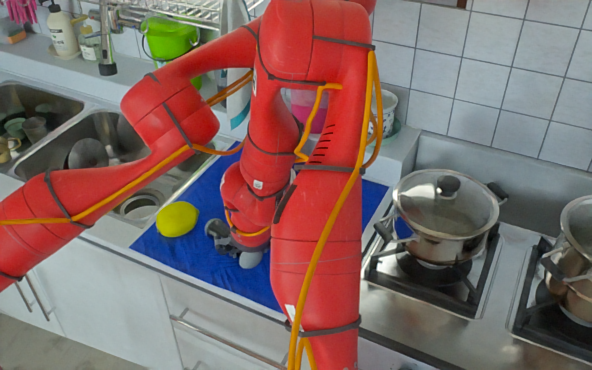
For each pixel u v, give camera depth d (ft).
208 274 3.679
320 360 1.713
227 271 3.696
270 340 3.718
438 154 4.497
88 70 5.441
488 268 3.555
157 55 4.726
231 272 3.689
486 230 3.190
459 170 4.492
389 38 4.177
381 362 3.312
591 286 2.917
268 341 3.739
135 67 5.469
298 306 1.388
